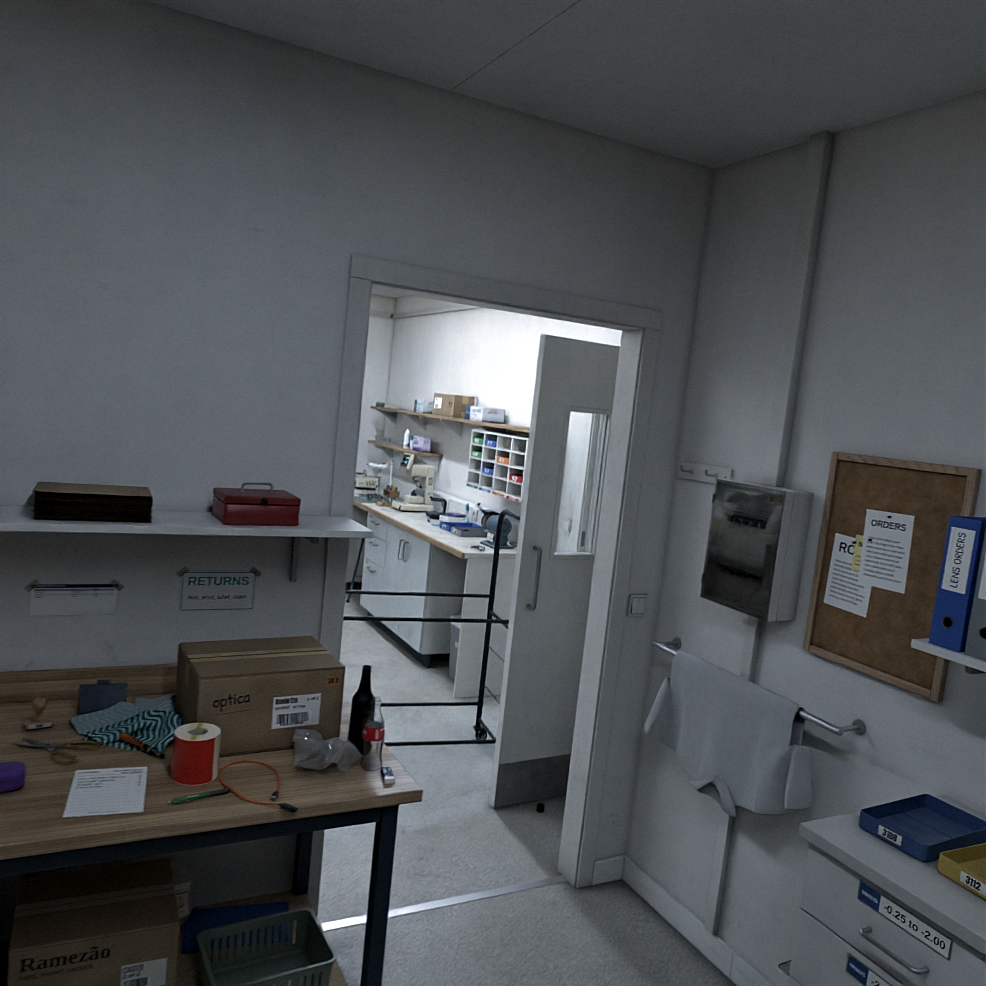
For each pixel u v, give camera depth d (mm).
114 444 2210
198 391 2287
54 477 2157
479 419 5771
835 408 2460
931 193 2214
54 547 2181
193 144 2192
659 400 3007
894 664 2235
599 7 1886
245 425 2357
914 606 2190
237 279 2291
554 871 3249
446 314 6849
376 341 7882
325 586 2522
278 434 2403
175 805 1742
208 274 2255
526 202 2654
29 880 2114
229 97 2215
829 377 2484
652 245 2896
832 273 2490
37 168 2042
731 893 2747
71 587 2212
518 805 3758
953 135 2166
